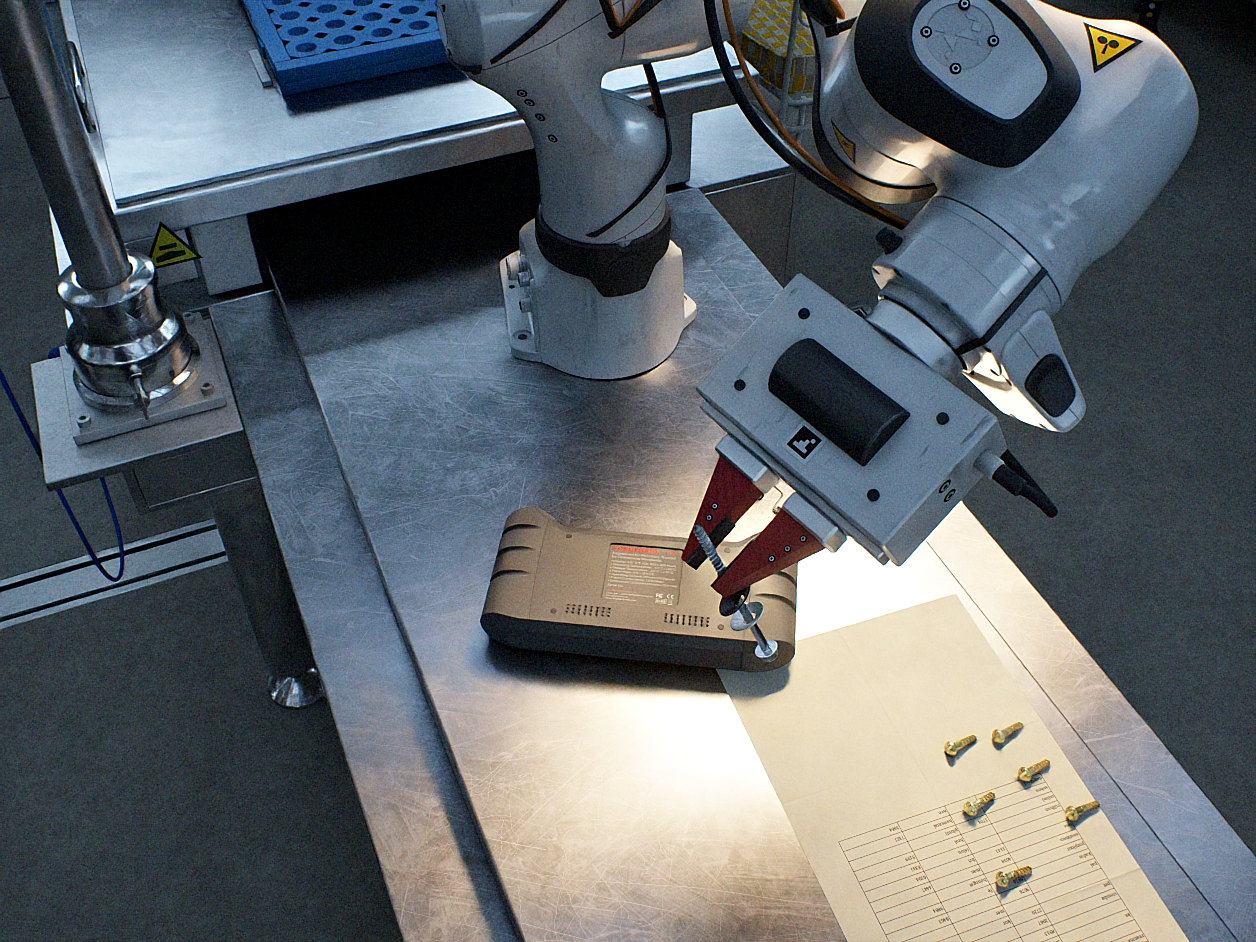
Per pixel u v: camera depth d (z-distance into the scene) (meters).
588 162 1.012
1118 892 0.803
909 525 0.605
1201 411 2.397
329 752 1.869
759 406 0.647
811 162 0.689
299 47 1.337
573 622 0.912
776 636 0.904
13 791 1.818
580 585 0.937
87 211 1.038
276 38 1.345
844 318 0.643
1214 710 1.915
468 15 0.906
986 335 0.606
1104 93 0.603
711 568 0.949
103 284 1.089
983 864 0.818
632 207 1.049
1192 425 2.369
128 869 1.733
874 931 0.786
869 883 0.809
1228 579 2.100
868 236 2.805
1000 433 0.611
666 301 1.156
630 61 0.970
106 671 1.972
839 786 0.860
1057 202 0.605
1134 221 0.627
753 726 0.894
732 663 0.915
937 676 0.924
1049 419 0.636
